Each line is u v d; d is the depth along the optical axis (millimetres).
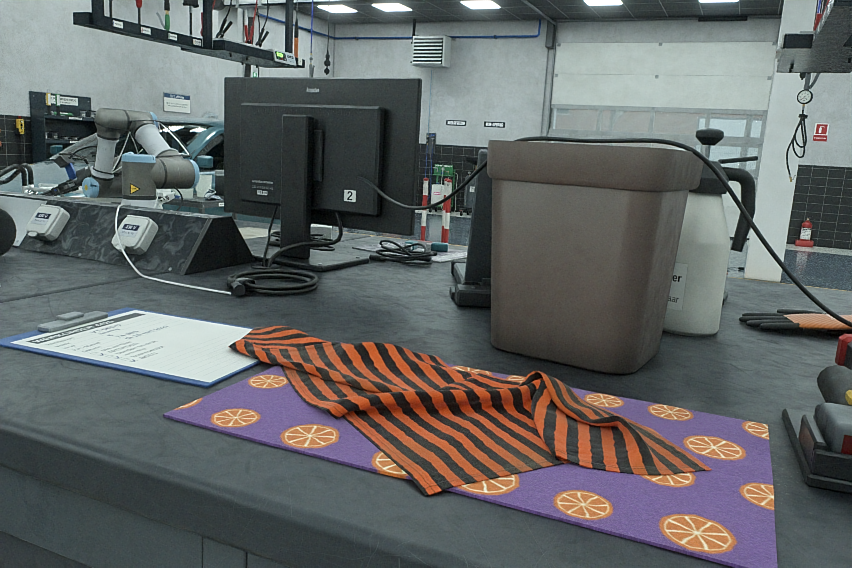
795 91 7686
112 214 1509
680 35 12618
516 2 12198
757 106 12213
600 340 881
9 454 641
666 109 12829
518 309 936
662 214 852
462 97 14483
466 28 14231
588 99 13374
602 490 569
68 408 680
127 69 10574
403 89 1438
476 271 1271
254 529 530
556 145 862
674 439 683
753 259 8110
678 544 495
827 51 3535
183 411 682
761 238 907
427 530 500
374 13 13979
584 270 876
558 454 612
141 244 1409
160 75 11168
